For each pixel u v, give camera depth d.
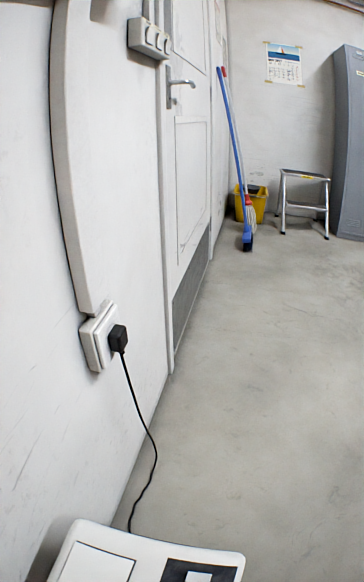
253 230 2.302
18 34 0.188
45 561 0.337
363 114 1.696
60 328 0.432
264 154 2.541
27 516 0.324
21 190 0.304
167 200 0.850
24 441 0.345
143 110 0.600
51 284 0.398
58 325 0.426
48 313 0.398
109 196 0.530
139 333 0.796
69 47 0.256
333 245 2.214
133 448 0.837
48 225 0.371
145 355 0.868
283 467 0.822
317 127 2.248
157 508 0.728
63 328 0.440
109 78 0.423
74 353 0.479
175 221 1.028
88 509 0.538
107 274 0.571
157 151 0.740
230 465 0.848
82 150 0.365
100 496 0.605
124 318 0.682
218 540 0.630
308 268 1.889
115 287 0.615
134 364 0.782
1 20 0.146
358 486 0.703
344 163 2.039
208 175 1.603
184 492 0.774
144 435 0.943
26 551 0.294
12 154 0.272
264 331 1.388
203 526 0.673
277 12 1.599
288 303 1.568
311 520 0.641
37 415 0.379
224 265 1.921
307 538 0.590
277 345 1.306
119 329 0.523
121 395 0.709
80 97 0.323
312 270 1.867
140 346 0.815
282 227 2.358
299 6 1.465
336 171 2.301
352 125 1.787
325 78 1.929
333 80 1.913
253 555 0.573
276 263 1.943
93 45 0.339
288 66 1.966
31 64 0.239
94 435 0.571
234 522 0.678
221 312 1.517
